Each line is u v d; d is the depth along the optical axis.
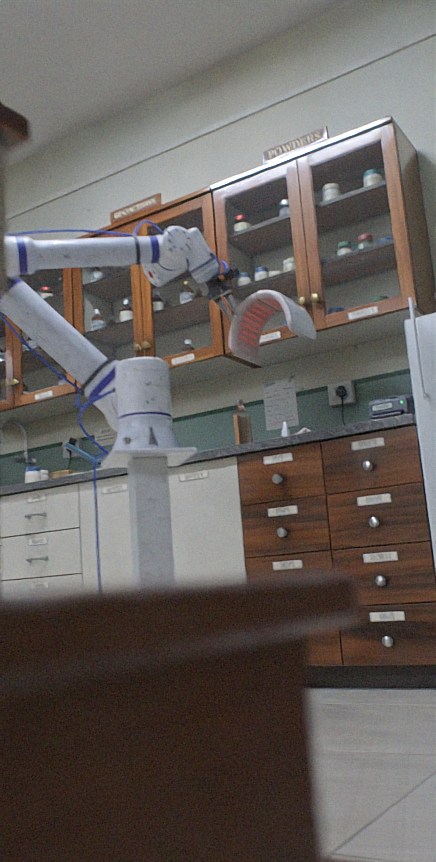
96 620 0.187
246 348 2.741
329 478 2.718
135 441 2.180
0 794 0.178
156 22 3.540
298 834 0.287
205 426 3.614
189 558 2.987
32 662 0.168
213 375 3.567
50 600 0.177
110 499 3.236
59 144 4.407
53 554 3.366
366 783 1.420
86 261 2.378
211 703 0.254
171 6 3.450
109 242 2.391
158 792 0.225
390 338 3.181
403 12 3.347
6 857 0.177
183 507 3.033
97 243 2.378
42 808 0.188
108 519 3.227
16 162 4.587
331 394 3.247
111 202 4.128
